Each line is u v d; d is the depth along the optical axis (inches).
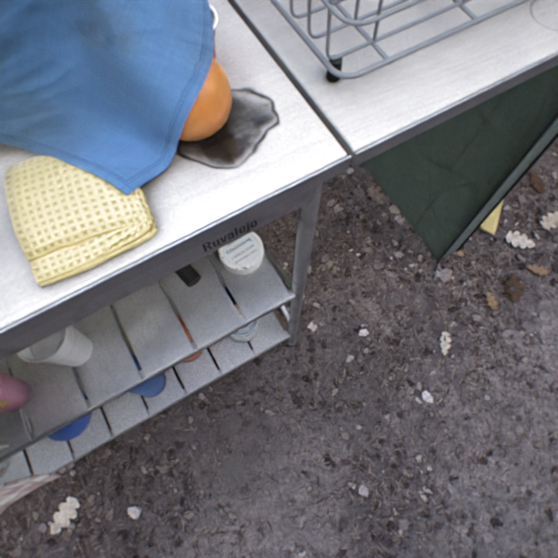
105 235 11.93
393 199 47.88
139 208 12.06
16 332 11.84
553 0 16.06
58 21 10.62
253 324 34.36
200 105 11.66
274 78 14.62
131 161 12.59
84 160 12.44
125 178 12.14
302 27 15.51
